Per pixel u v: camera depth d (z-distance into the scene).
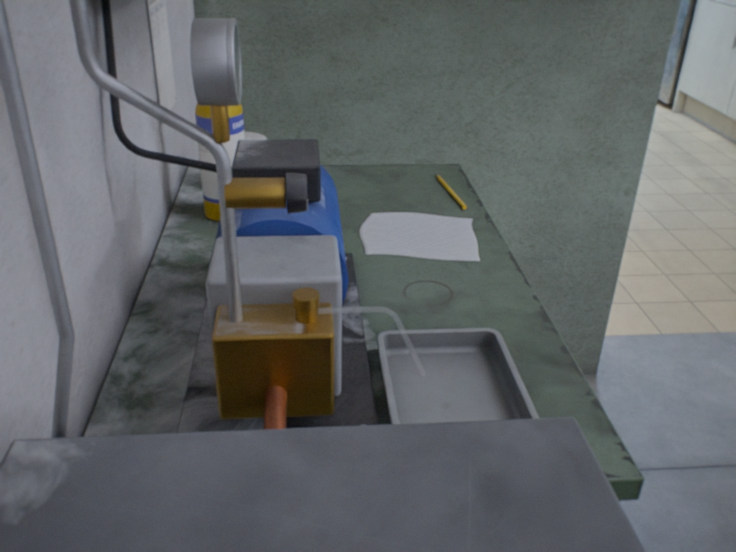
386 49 1.607
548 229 1.869
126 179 0.916
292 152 0.823
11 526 0.377
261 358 0.638
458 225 1.168
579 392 0.784
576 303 1.992
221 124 0.555
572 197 1.829
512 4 1.583
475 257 1.067
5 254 0.541
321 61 1.608
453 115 1.696
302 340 0.632
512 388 0.765
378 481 0.411
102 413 0.735
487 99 1.684
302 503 0.395
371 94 1.654
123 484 0.405
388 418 0.738
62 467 0.416
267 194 0.581
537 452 0.436
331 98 1.651
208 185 1.131
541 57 1.646
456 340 0.839
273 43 1.579
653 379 2.103
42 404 0.609
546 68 1.660
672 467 1.780
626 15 1.616
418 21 1.583
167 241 1.093
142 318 0.898
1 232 0.535
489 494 0.404
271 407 0.628
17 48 0.573
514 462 0.428
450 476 0.416
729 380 2.107
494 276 1.017
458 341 0.840
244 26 1.557
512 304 0.949
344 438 0.443
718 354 2.226
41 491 0.399
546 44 1.633
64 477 0.409
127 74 0.933
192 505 0.392
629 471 0.678
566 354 0.848
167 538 0.372
